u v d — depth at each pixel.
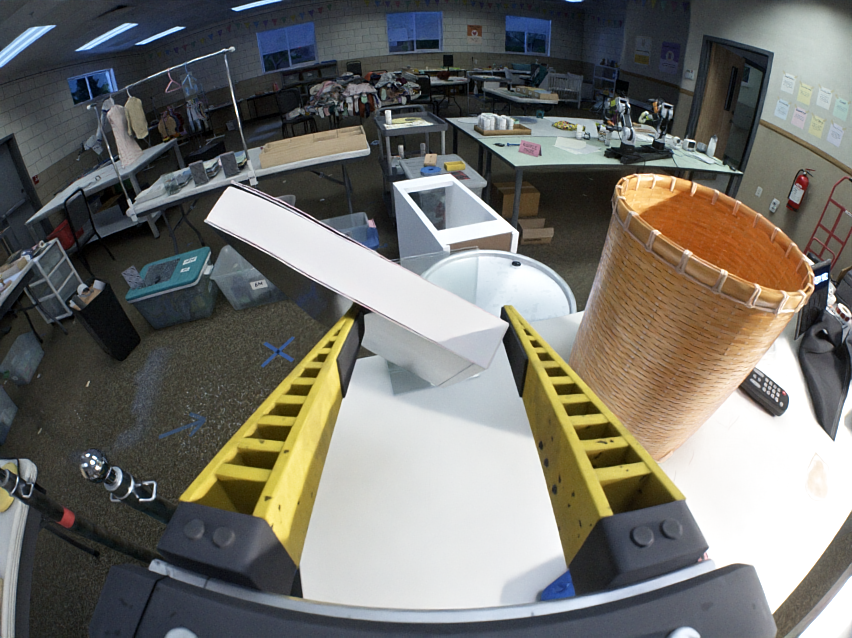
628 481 0.063
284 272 0.159
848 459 0.330
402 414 0.519
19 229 2.736
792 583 0.232
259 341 1.904
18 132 2.300
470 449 0.473
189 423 1.493
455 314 0.132
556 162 1.832
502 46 7.962
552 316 0.939
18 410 1.417
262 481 0.063
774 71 1.871
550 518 0.391
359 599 0.327
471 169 2.011
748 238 0.348
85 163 4.117
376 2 6.498
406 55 7.716
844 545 0.675
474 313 0.133
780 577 0.248
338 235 0.138
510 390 0.542
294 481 0.070
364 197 3.264
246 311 2.103
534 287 1.033
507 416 0.508
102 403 1.545
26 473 0.507
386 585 0.340
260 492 0.065
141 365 1.773
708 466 0.406
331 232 0.138
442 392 0.546
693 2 2.351
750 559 0.286
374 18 6.826
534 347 0.121
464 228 1.293
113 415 1.491
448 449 0.474
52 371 1.712
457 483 0.437
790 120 1.954
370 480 0.442
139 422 1.474
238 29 6.022
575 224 2.777
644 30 4.087
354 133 2.134
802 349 0.520
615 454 0.071
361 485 0.437
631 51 4.606
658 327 0.300
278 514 0.060
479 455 0.465
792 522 0.299
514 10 7.224
